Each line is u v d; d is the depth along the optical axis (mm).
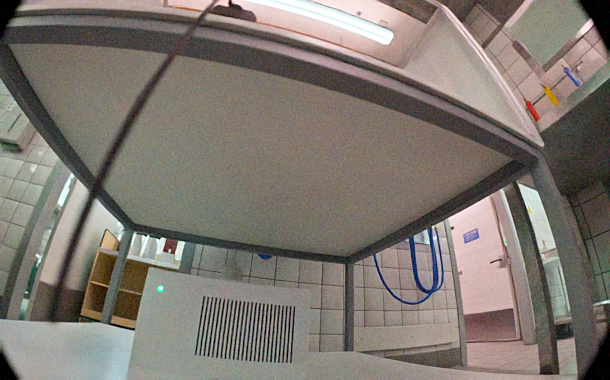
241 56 319
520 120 523
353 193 725
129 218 1065
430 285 1718
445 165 570
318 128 495
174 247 2327
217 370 487
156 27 281
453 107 392
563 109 436
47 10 241
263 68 337
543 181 428
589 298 291
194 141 550
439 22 930
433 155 541
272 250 1281
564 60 792
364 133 498
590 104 384
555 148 542
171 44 298
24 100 361
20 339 297
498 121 421
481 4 1366
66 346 388
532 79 989
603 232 603
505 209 2467
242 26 313
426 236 1906
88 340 512
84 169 659
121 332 796
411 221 888
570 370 355
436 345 1501
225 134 525
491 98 647
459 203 681
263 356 530
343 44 2528
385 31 2000
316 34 2446
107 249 1780
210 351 503
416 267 1643
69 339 451
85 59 339
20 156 1236
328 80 349
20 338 302
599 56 608
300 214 884
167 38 289
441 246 1921
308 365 742
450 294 1730
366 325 1454
